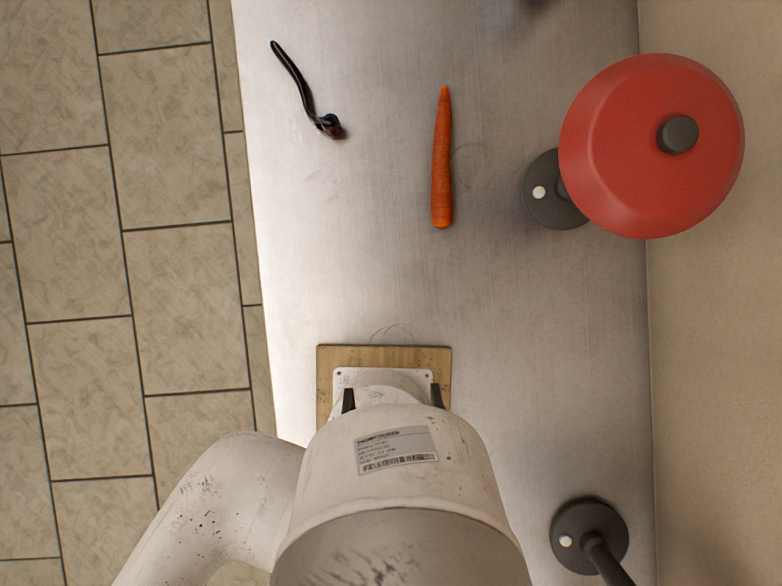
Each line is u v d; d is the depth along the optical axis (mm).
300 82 496
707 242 412
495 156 514
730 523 412
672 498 504
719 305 403
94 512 1550
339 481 131
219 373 1487
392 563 94
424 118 514
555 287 524
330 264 533
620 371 530
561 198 492
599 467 541
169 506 251
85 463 1536
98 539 1558
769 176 338
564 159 329
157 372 1496
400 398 456
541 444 542
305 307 539
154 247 1457
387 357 529
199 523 244
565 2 496
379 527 101
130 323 1483
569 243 519
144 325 1482
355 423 152
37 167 1450
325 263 533
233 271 1453
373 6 505
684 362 462
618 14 495
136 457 1526
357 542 99
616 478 542
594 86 321
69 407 1520
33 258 1478
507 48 503
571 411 537
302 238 532
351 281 534
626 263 518
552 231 519
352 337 540
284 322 542
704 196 313
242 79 518
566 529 535
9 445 1541
